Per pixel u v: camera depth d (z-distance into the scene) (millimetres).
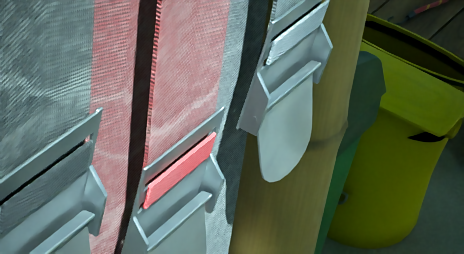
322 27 581
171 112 483
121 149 528
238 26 570
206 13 468
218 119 522
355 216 1714
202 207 557
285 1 526
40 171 419
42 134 405
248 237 1054
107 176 529
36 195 417
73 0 382
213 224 663
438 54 1630
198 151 518
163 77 462
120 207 555
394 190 1677
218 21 480
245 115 561
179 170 512
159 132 482
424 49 1643
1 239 418
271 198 1011
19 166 398
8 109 379
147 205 503
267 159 583
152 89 460
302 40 572
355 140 1379
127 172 544
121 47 486
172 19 446
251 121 560
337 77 930
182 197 545
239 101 613
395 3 1942
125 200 556
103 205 456
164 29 444
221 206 660
